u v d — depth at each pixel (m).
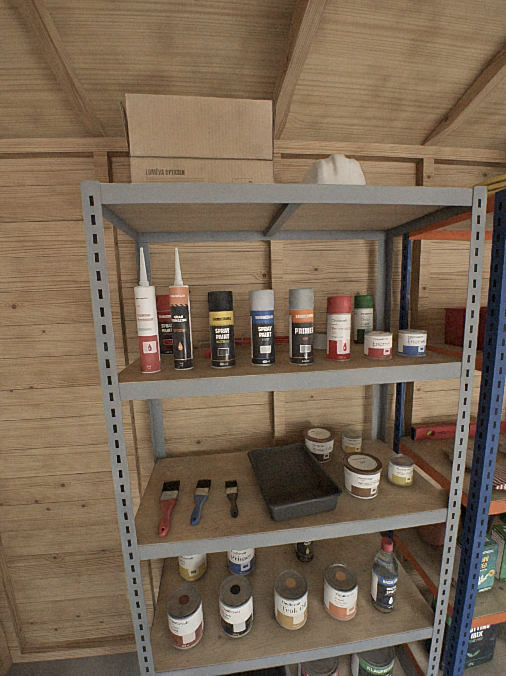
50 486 1.133
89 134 0.941
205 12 0.637
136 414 1.129
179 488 0.926
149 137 0.622
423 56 0.754
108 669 1.170
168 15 0.637
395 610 0.910
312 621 0.891
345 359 0.784
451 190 0.660
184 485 0.941
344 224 0.969
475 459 0.806
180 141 0.632
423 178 1.070
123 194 0.588
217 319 0.729
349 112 0.922
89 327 1.063
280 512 0.764
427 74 0.804
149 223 0.875
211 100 0.621
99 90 0.798
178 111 0.617
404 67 0.783
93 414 1.111
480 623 0.874
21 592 1.187
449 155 1.068
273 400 1.146
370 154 1.037
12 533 1.145
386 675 0.971
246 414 1.177
